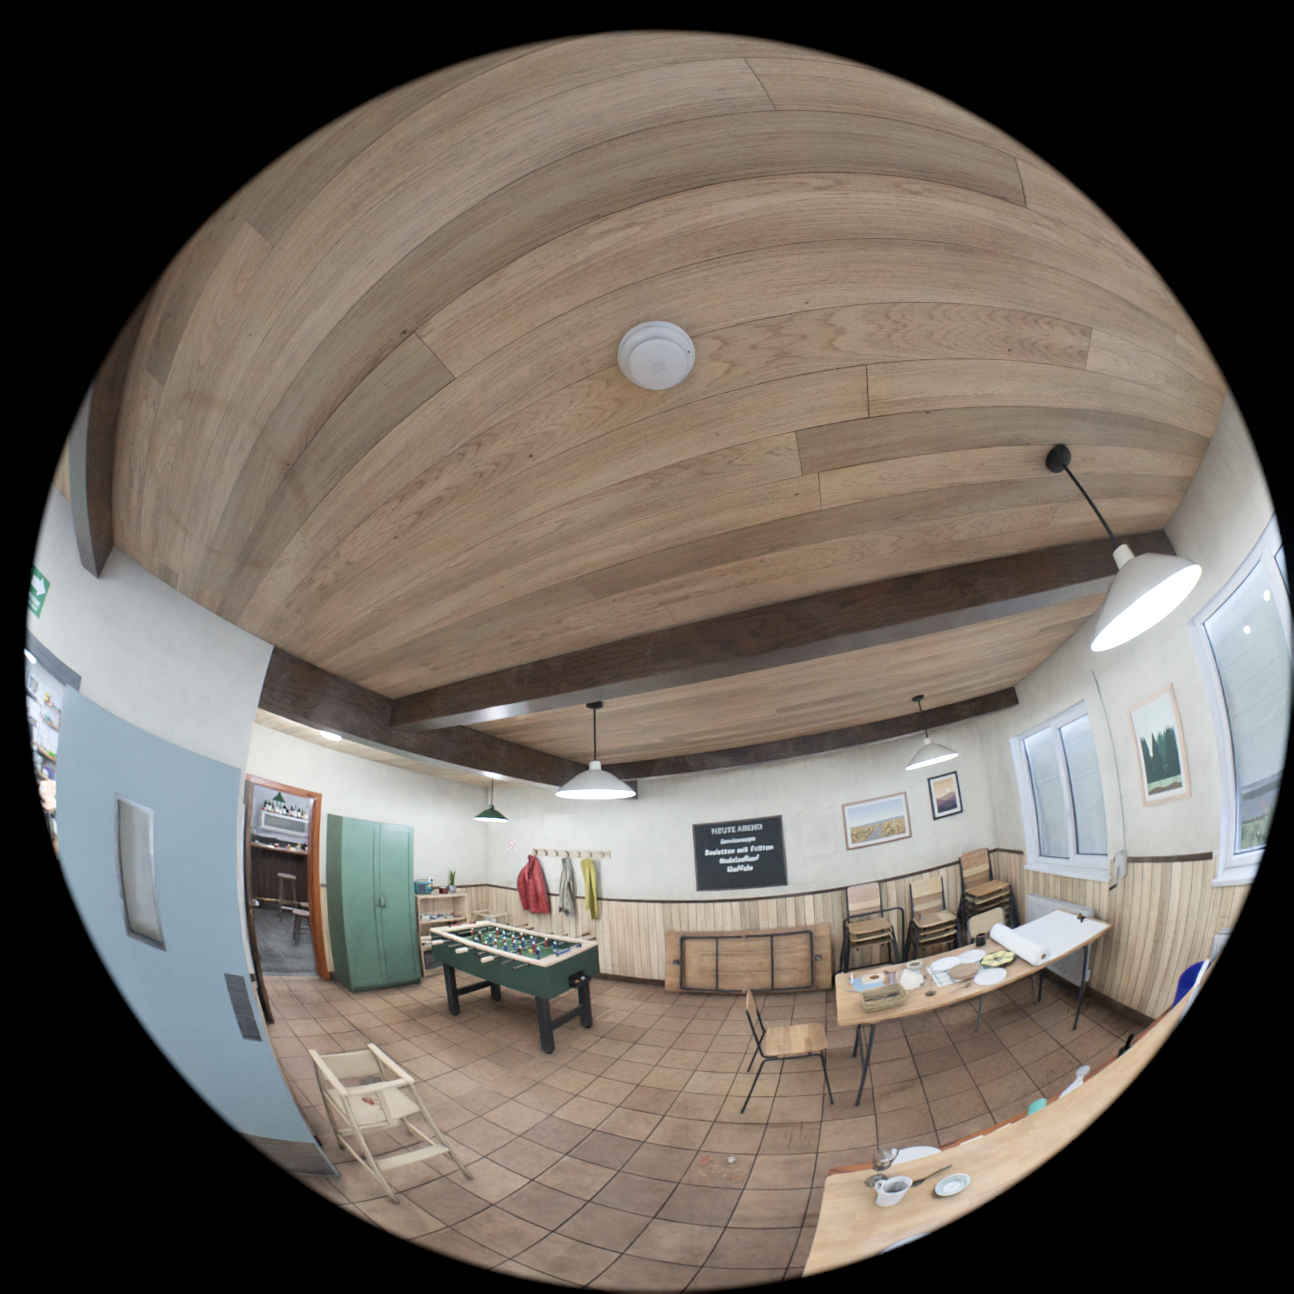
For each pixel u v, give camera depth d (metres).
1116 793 1.060
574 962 2.462
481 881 4.657
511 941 2.977
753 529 0.889
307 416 0.431
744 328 0.446
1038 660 1.892
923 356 0.434
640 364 0.458
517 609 1.146
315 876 2.474
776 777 3.992
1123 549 0.387
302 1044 0.852
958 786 3.143
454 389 0.494
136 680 0.455
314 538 0.722
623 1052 1.999
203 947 0.342
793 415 0.597
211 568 0.666
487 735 2.475
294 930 2.589
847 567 1.028
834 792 3.694
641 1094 1.421
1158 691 0.741
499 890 4.643
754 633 1.184
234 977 0.390
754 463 0.707
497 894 4.629
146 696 0.501
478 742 2.379
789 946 3.163
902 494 0.758
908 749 3.537
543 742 2.722
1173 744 0.601
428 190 0.157
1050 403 0.412
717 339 0.466
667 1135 0.979
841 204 0.217
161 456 0.256
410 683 1.624
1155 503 0.479
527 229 0.269
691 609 1.210
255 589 0.827
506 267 0.320
